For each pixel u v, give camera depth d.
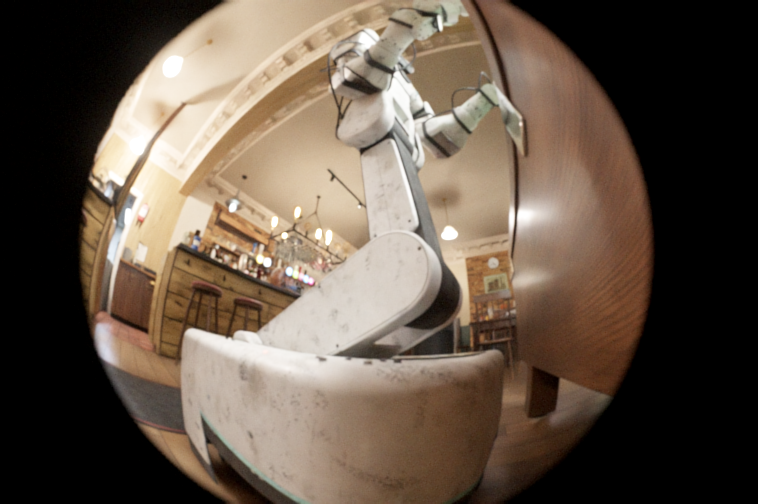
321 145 3.126
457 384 0.132
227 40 1.305
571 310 0.230
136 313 1.852
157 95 1.564
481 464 0.115
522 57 0.146
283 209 4.656
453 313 0.397
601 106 0.058
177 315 1.537
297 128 2.809
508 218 4.511
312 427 0.120
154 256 2.574
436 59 1.778
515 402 0.920
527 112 0.239
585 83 0.062
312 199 4.347
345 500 0.084
